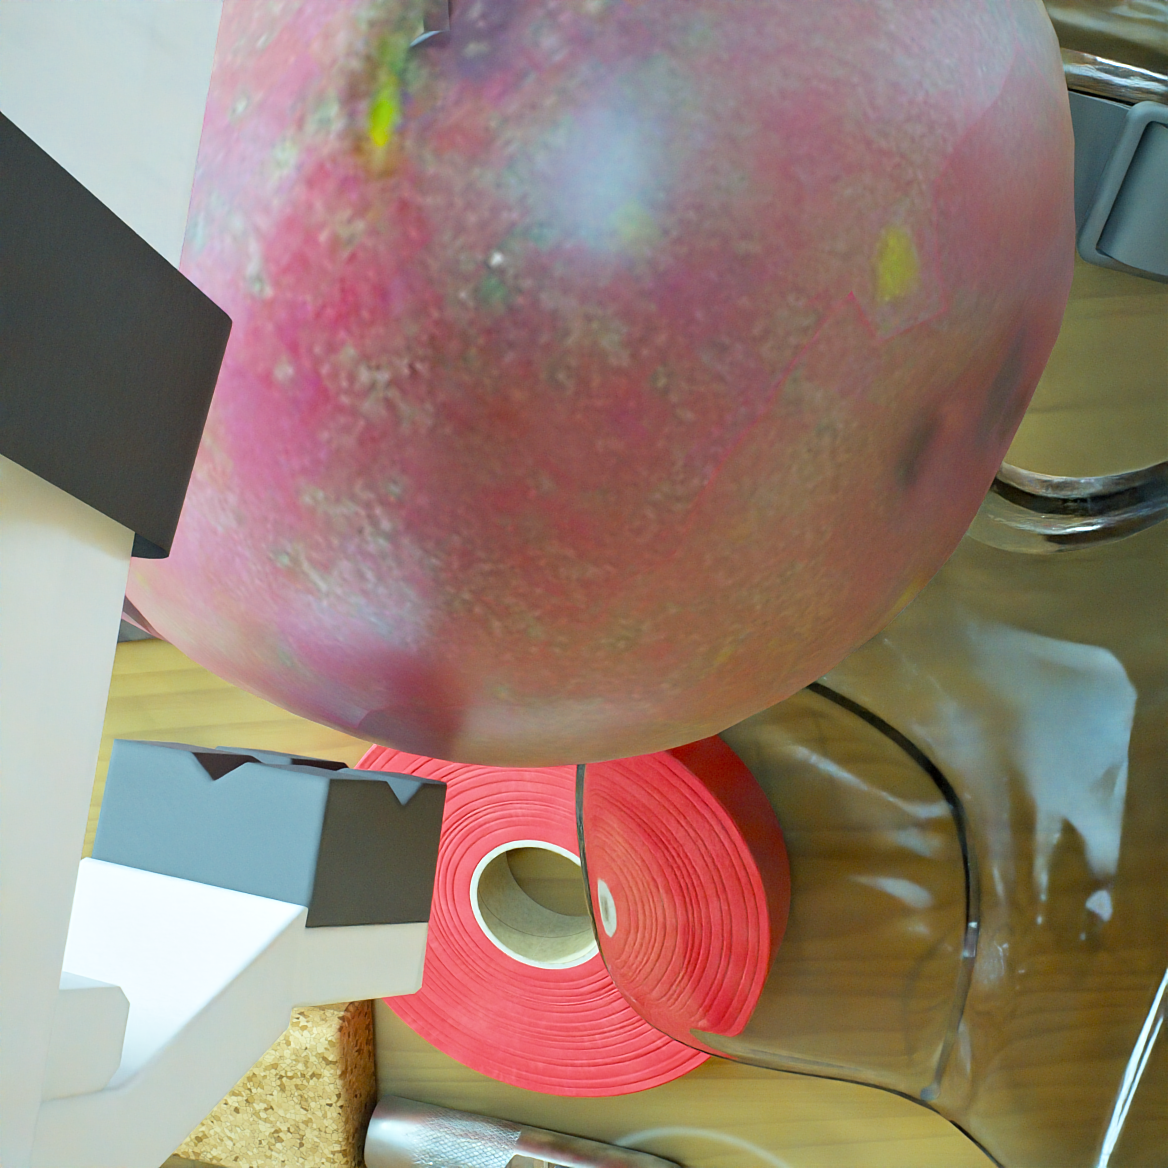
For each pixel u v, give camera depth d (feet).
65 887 0.307
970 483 0.431
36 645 0.292
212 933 0.404
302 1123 2.063
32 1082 0.305
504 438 0.366
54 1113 0.344
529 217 0.357
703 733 0.441
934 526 0.422
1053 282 0.428
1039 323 0.432
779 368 0.364
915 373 0.380
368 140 0.369
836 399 0.371
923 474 0.408
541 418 0.364
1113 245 1.342
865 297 0.365
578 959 1.890
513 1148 2.041
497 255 0.359
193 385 0.315
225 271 0.387
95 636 0.306
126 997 0.357
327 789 0.414
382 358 0.369
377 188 0.366
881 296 0.367
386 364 0.369
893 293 0.368
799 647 0.415
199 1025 0.379
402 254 0.364
